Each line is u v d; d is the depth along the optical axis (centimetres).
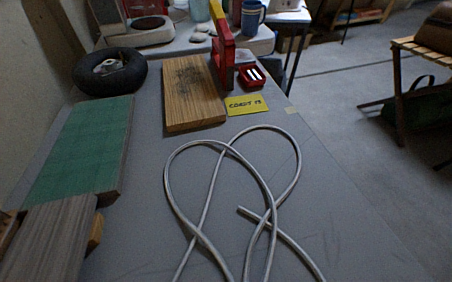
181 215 27.1
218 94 48.3
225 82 47.4
